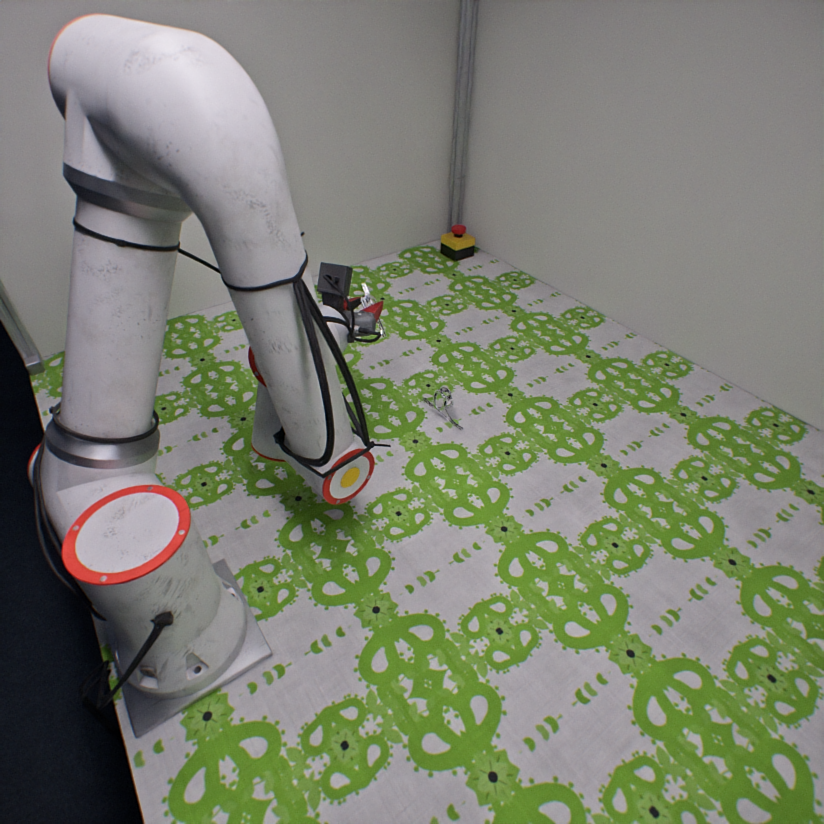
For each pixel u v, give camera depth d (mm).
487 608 693
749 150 882
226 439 931
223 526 790
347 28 1114
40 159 939
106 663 610
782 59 804
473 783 546
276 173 409
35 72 876
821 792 543
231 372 1079
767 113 843
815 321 894
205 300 1258
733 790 543
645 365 1100
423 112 1321
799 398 960
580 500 829
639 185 1061
